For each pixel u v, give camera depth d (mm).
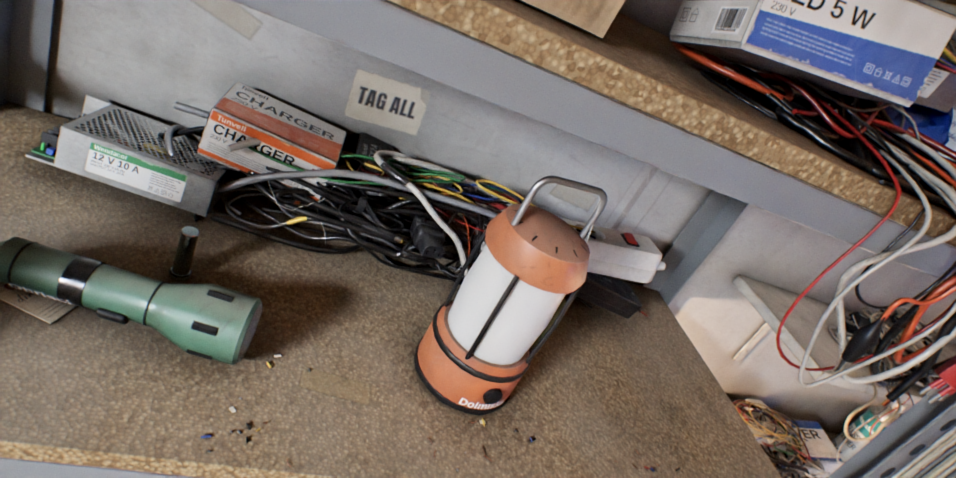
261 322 500
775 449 989
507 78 263
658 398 670
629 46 363
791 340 818
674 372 734
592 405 606
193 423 398
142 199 561
